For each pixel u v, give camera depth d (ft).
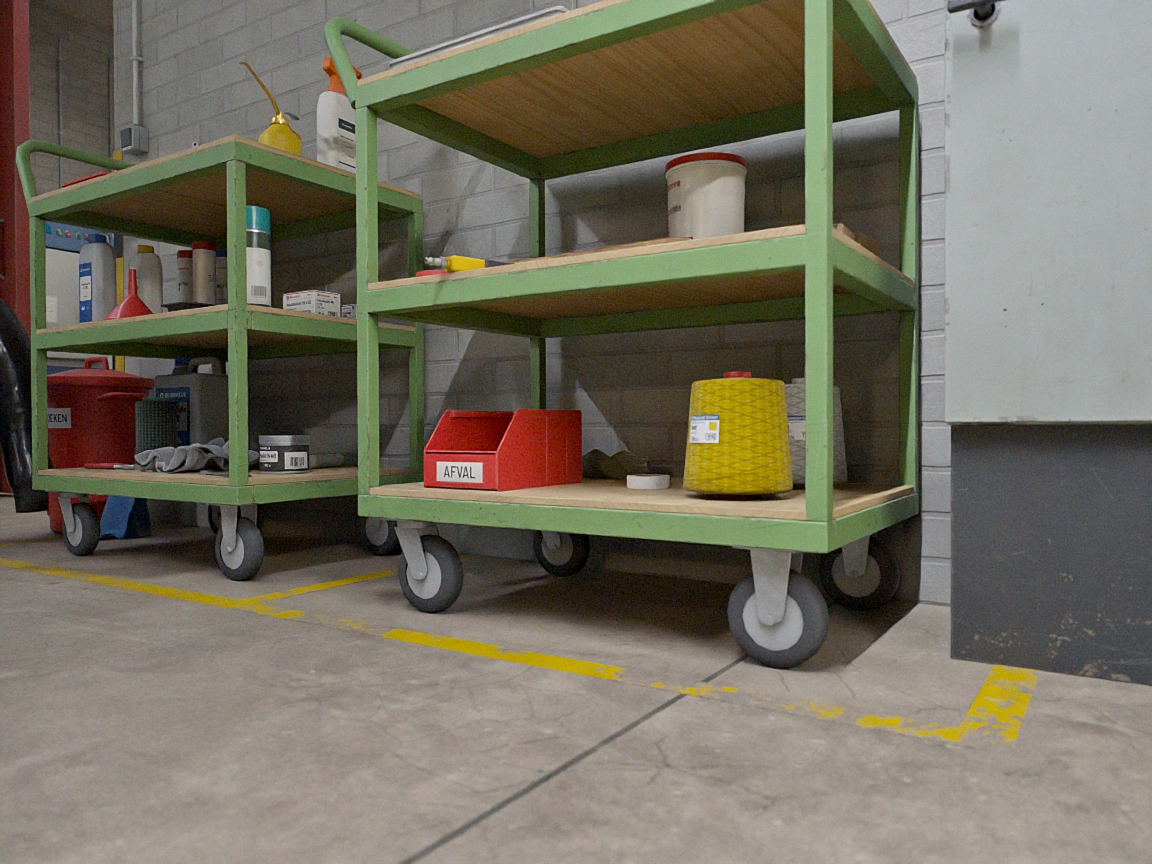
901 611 4.471
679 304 5.022
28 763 2.499
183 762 2.501
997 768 2.433
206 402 6.907
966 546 3.527
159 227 7.291
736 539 3.344
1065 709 2.931
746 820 2.120
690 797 2.252
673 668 3.444
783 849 1.975
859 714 2.883
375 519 6.426
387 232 6.862
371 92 4.429
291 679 3.317
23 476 7.141
